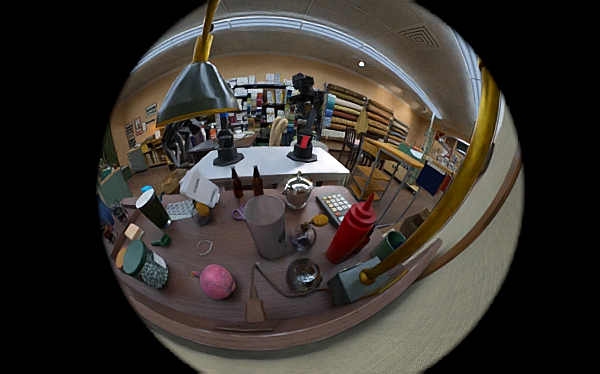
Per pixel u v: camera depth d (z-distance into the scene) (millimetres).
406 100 3142
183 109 77
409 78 1529
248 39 1012
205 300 120
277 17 528
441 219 64
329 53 1736
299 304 173
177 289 101
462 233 105
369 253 291
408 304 69
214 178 447
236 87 1912
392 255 117
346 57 1772
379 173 1865
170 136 165
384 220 1596
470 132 1582
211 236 252
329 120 2831
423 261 123
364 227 173
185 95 71
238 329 54
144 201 122
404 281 102
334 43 1276
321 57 2004
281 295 184
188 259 174
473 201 158
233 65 1642
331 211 389
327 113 2665
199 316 84
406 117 3946
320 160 772
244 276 199
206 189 298
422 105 2711
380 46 956
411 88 2019
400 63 1197
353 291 144
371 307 81
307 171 612
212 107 108
